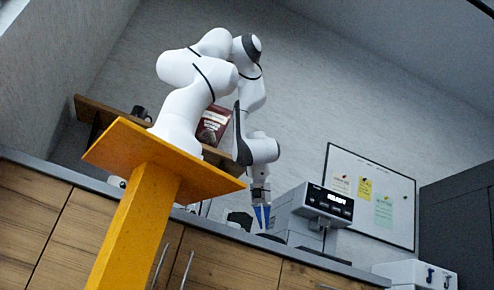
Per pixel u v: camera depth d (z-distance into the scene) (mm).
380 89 2650
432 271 1666
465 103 3024
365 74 2653
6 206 955
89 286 730
